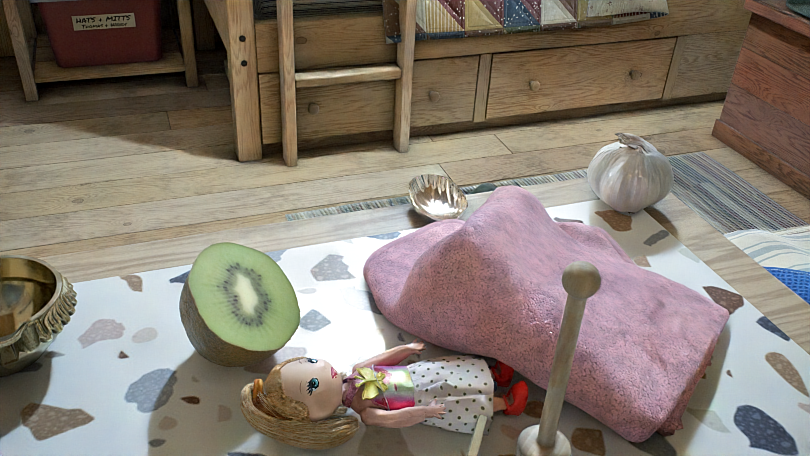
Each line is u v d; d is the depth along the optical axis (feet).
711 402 1.156
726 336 1.285
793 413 1.146
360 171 7.441
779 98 7.554
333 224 1.515
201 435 1.057
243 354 1.085
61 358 1.169
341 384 1.054
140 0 8.342
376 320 1.275
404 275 1.312
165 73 9.194
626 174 1.521
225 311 1.098
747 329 1.303
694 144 8.268
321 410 1.026
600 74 8.396
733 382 1.194
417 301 1.171
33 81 8.276
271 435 1.018
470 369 1.082
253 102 7.186
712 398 1.163
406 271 1.327
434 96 7.703
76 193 6.863
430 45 7.509
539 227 1.328
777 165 7.663
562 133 8.347
